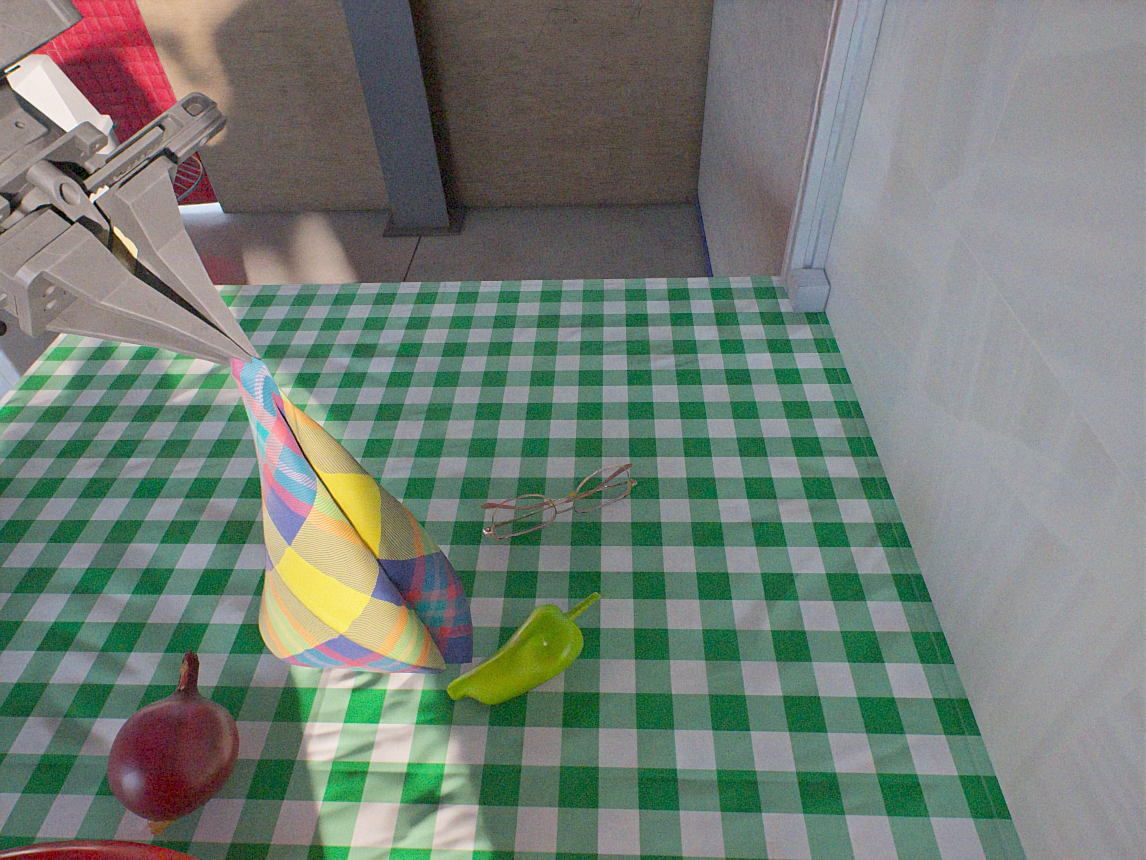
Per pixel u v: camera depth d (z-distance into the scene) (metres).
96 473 0.704
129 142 0.299
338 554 0.351
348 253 2.536
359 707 0.522
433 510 0.652
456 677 0.535
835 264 0.803
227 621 0.578
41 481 0.700
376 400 0.764
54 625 0.583
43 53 2.429
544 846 0.452
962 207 0.512
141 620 0.583
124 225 0.283
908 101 0.604
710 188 2.304
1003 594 0.460
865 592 0.572
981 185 0.485
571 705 0.516
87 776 0.495
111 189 0.283
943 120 0.541
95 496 0.683
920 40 0.580
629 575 0.593
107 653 0.562
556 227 2.603
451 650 0.441
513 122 2.503
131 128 2.591
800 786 0.470
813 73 1.121
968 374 0.504
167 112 0.310
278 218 2.747
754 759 0.484
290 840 0.461
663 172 2.608
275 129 2.553
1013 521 0.448
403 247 2.549
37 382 0.812
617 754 0.490
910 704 0.506
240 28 2.326
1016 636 0.445
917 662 0.528
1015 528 0.446
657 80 2.387
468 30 2.304
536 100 2.448
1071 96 0.390
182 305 0.306
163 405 0.774
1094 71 0.371
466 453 0.702
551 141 2.544
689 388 0.756
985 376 0.481
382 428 0.733
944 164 0.539
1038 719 0.423
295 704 0.526
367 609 0.373
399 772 0.488
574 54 2.341
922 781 0.469
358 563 0.358
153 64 2.444
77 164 0.287
